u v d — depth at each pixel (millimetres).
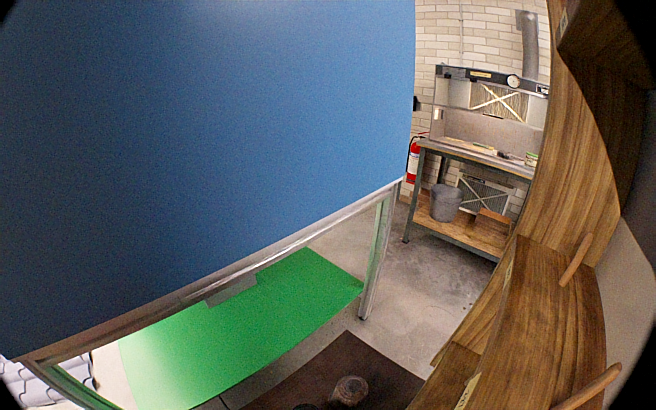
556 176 133
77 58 129
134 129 215
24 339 104
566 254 135
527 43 899
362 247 1725
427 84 1771
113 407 270
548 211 146
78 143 167
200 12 208
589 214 111
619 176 77
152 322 313
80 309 198
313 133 422
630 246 56
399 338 1017
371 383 372
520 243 161
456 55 1471
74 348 197
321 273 1169
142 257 267
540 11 748
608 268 82
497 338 89
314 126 417
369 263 966
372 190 647
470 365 221
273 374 858
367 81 477
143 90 206
